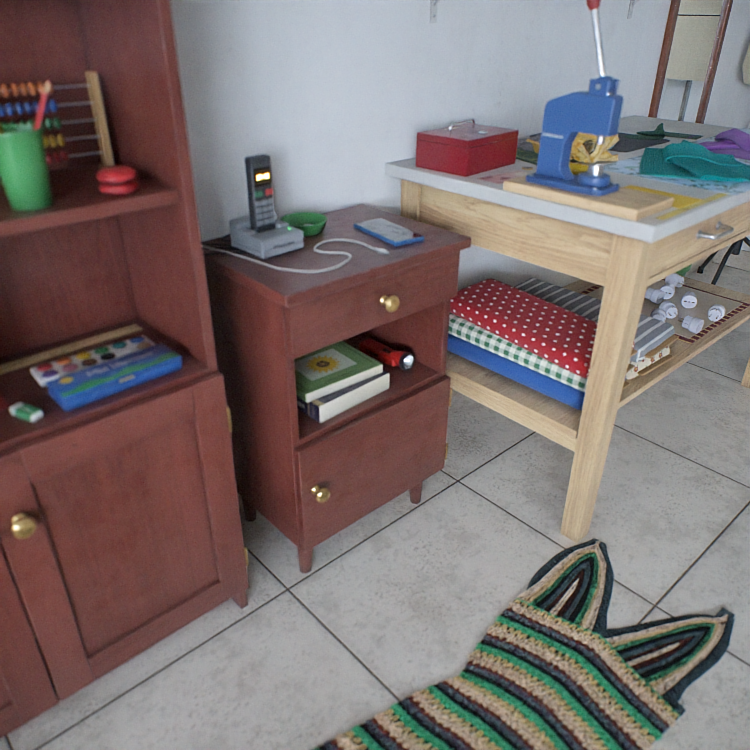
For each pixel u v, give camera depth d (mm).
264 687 1249
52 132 1068
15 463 927
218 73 1238
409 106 1588
